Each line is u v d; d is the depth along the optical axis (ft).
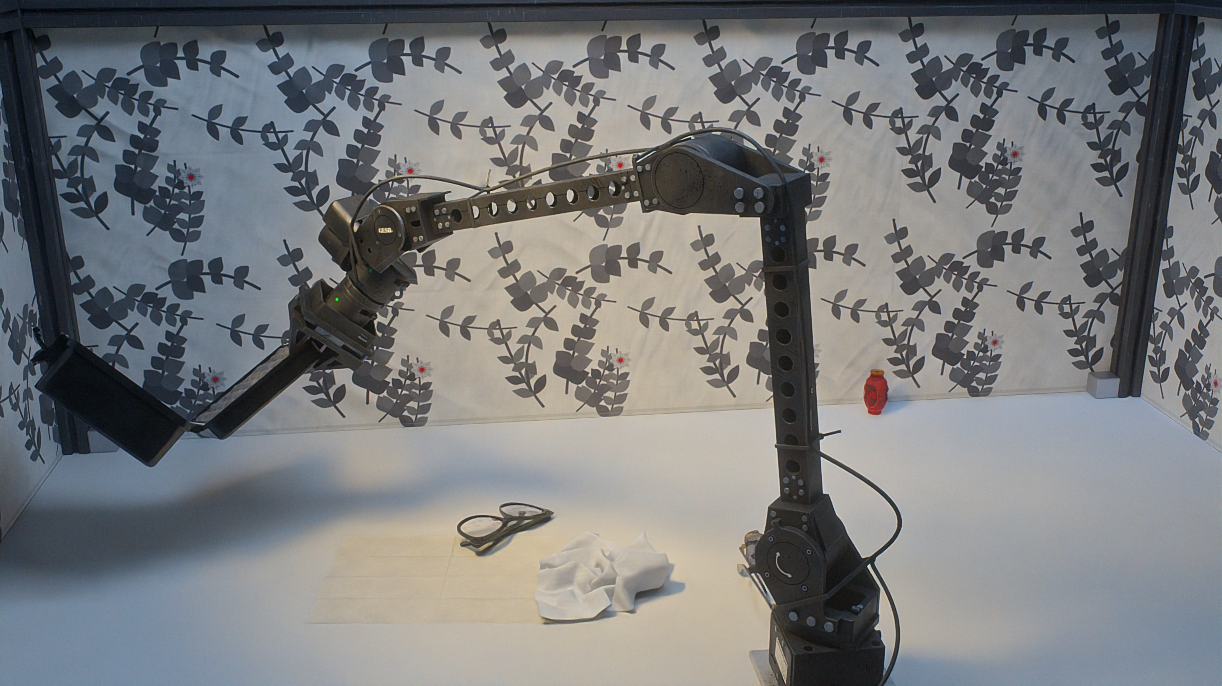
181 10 5.475
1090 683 4.219
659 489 5.670
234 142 5.791
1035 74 6.201
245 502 5.554
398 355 6.244
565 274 6.220
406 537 5.232
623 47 5.885
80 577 4.921
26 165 5.594
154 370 6.102
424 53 5.772
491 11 5.628
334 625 4.580
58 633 4.533
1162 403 6.542
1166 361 6.486
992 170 6.340
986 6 5.921
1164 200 6.382
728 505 5.513
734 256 6.308
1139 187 6.434
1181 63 6.152
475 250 6.117
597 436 6.257
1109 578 4.892
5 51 5.408
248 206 5.898
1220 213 5.968
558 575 4.794
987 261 6.505
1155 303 6.565
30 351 5.672
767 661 4.292
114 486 5.716
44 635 4.521
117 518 5.408
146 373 6.102
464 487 5.696
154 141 5.741
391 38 5.730
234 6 5.474
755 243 6.300
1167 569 4.959
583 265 6.217
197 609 4.689
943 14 5.906
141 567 4.996
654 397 6.509
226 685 4.221
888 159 6.246
